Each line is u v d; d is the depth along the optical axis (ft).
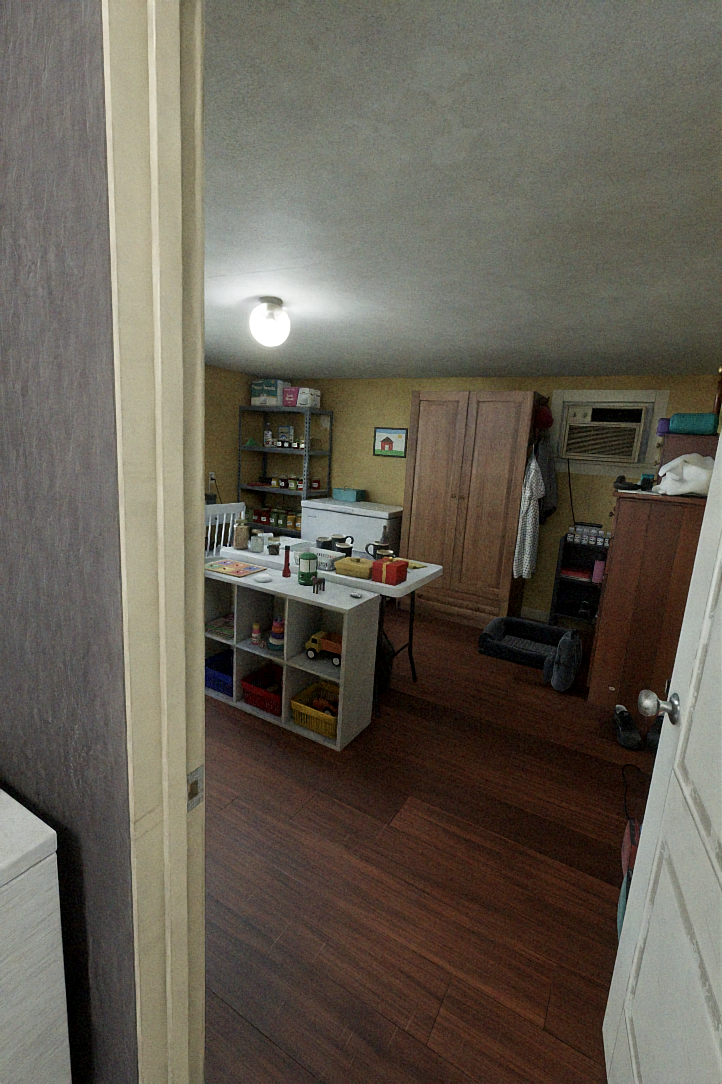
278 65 3.080
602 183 4.086
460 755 7.635
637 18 2.579
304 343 11.221
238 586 8.212
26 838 2.010
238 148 3.979
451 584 13.187
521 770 7.368
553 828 6.265
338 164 4.097
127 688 1.899
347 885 5.278
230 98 3.407
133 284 1.662
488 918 5.006
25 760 2.426
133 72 1.558
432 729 8.287
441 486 12.954
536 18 2.622
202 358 1.974
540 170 3.970
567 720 8.835
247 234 5.602
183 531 1.956
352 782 6.876
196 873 2.379
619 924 4.756
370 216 4.957
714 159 3.671
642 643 8.872
